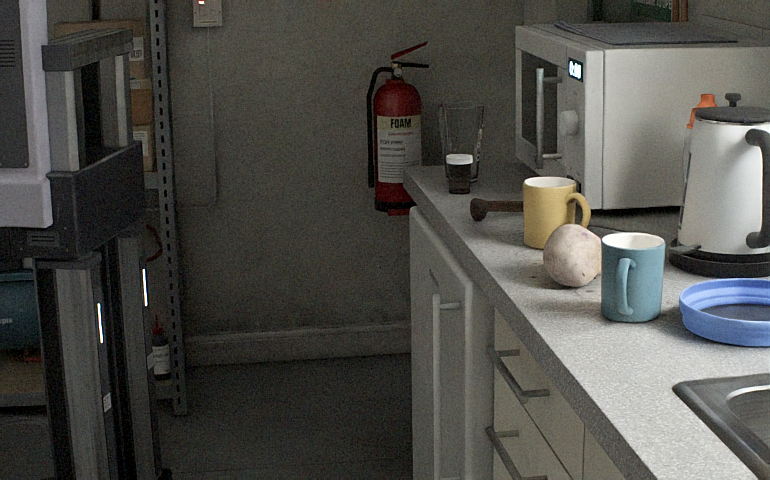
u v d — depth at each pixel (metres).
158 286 4.065
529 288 1.733
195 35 3.901
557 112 2.232
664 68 2.067
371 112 3.923
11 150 2.443
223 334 4.130
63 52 2.424
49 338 2.573
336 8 3.941
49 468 3.362
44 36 2.443
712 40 2.149
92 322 2.561
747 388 1.346
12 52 2.395
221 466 3.376
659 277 1.572
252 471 3.344
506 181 2.404
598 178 2.096
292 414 3.726
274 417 3.705
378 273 4.156
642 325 1.568
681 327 1.556
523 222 1.948
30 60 2.394
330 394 3.876
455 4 3.989
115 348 2.835
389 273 4.161
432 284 2.295
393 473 3.318
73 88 2.458
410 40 3.996
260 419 3.692
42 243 2.502
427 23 3.991
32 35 2.391
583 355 1.470
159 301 4.077
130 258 2.781
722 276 1.751
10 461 3.404
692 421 1.269
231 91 3.956
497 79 4.062
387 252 4.143
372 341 4.197
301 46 3.954
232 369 4.102
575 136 2.131
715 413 1.281
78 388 2.587
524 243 1.963
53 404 2.608
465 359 2.031
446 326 2.178
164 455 3.448
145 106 3.541
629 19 3.388
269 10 3.914
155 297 4.072
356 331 4.181
